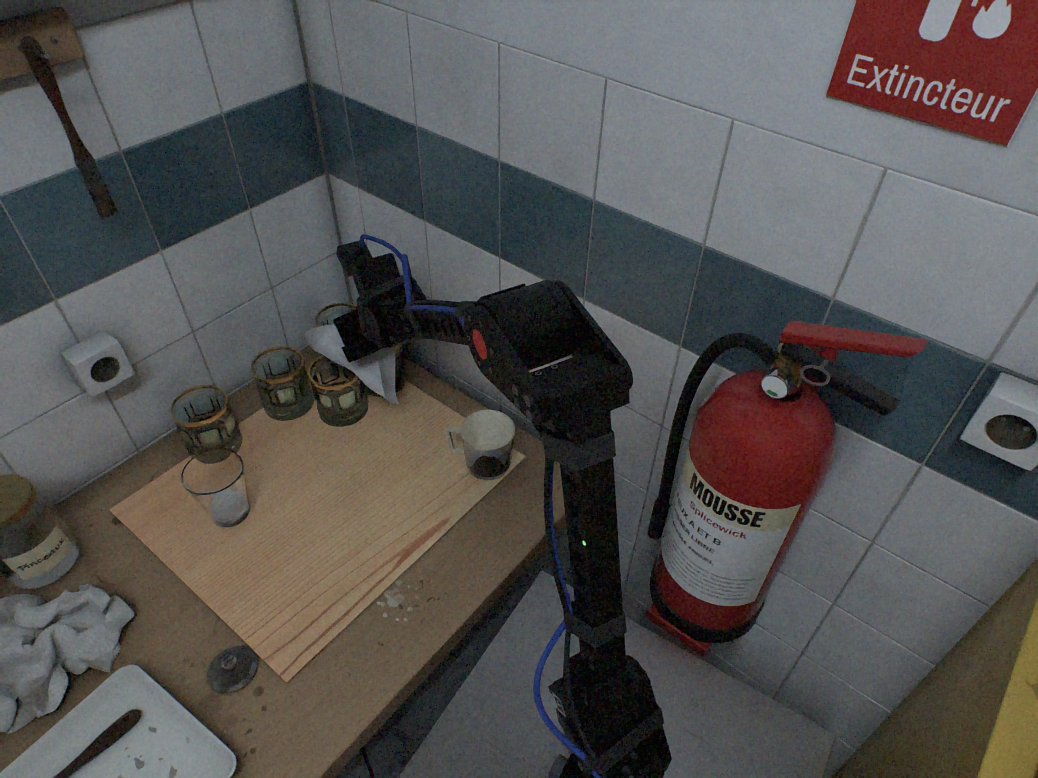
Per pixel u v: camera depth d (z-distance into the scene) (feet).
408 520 3.573
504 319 1.880
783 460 2.348
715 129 2.401
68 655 3.038
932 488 2.633
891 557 2.933
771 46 2.156
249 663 3.039
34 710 2.884
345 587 3.309
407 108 3.291
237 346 4.048
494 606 3.682
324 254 4.242
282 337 4.283
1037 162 1.901
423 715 3.593
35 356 3.195
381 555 3.430
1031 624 2.198
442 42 2.946
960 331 2.258
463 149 3.205
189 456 3.829
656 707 2.414
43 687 2.880
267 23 3.327
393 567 3.387
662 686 2.964
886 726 3.380
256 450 3.867
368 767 3.422
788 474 2.368
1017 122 1.872
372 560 3.411
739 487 2.447
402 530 3.531
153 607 3.234
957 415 2.418
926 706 2.849
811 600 3.383
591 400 1.784
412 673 3.046
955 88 1.915
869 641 3.287
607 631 2.186
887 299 2.349
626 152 2.671
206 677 3.019
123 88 2.974
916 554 2.845
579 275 3.175
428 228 3.679
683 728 2.850
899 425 2.576
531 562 3.565
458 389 4.361
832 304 2.483
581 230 3.023
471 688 2.940
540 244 3.225
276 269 4.014
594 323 1.902
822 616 3.396
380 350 3.969
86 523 3.537
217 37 3.178
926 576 2.874
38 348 3.189
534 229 3.197
